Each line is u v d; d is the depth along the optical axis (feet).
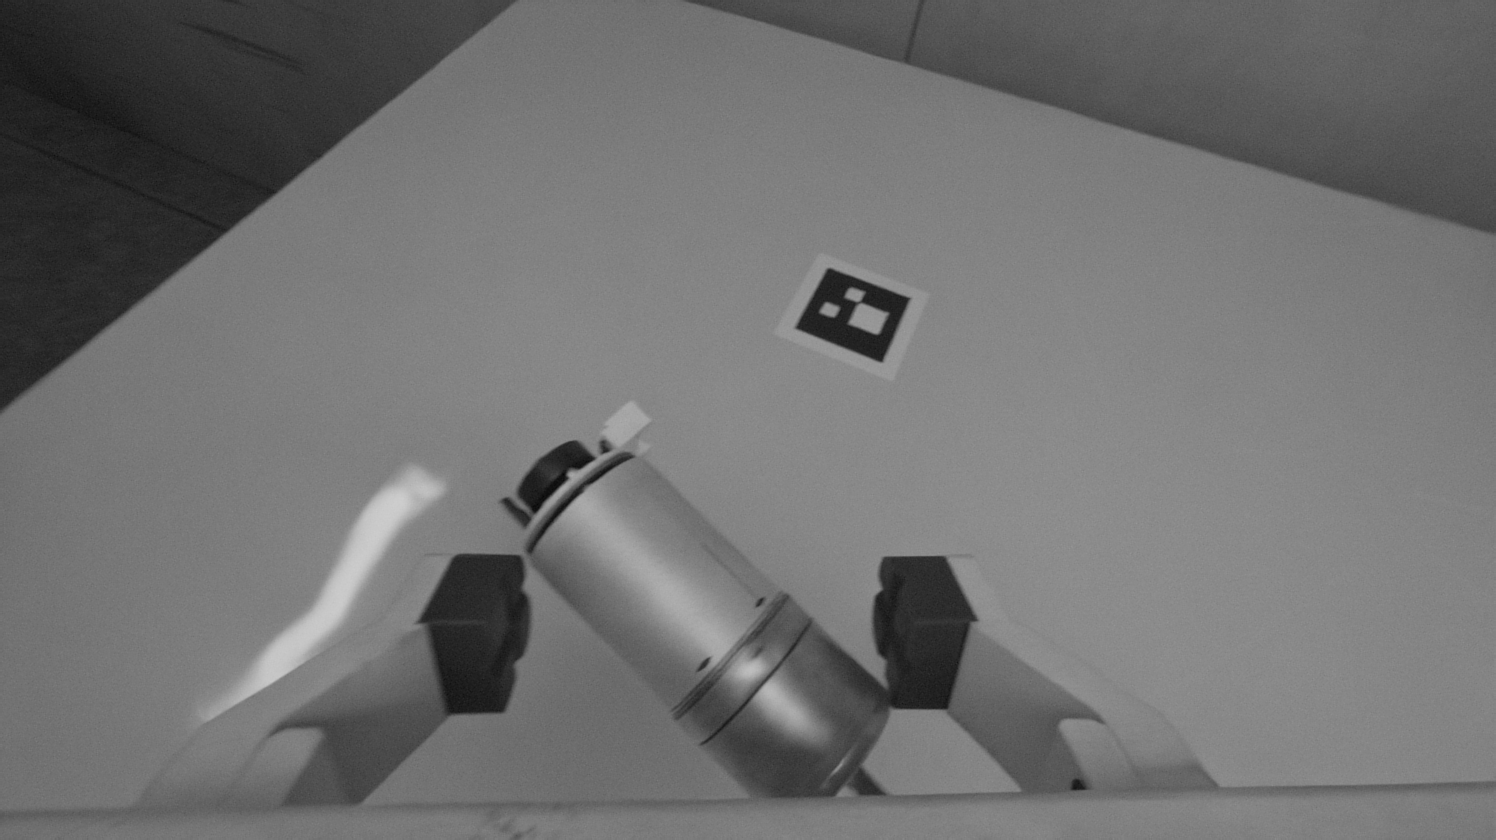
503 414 1.345
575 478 0.317
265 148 4.761
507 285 1.524
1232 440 1.393
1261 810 0.190
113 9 4.192
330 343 1.417
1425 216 1.808
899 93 1.992
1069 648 1.151
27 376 4.252
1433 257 1.723
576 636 1.125
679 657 0.294
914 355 1.472
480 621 0.286
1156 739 0.237
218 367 1.373
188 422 1.302
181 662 1.073
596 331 1.466
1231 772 1.058
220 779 0.212
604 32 2.093
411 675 0.282
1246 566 1.245
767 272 1.581
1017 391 1.434
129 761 0.998
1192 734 1.085
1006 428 1.383
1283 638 1.176
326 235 1.582
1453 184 1.930
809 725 0.283
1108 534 1.267
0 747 0.999
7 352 4.340
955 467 1.329
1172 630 1.175
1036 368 1.469
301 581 1.150
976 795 0.194
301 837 0.173
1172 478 1.338
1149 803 0.191
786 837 0.178
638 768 1.025
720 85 1.970
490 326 1.460
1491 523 1.318
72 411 1.303
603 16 2.142
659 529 0.311
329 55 3.643
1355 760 1.076
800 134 1.864
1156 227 1.734
